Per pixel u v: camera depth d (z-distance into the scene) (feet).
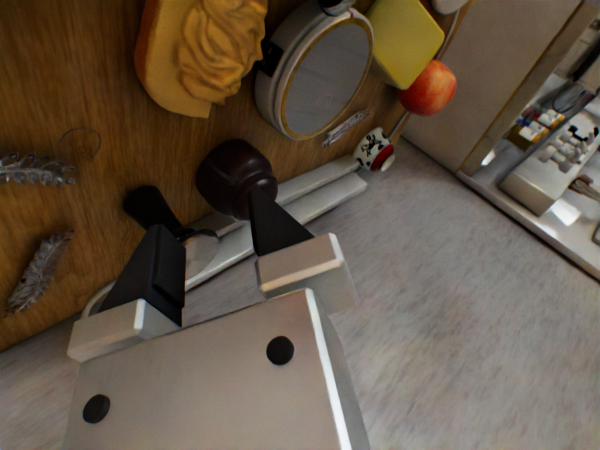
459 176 2.774
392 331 1.739
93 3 0.743
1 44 0.684
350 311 1.751
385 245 2.113
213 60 0.853
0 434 1.119
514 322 1.982
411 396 1.549
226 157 1.259
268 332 0.279
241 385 0.260
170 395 0.271
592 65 2.868
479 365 1.741
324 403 0.236
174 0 0.748
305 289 0.292
